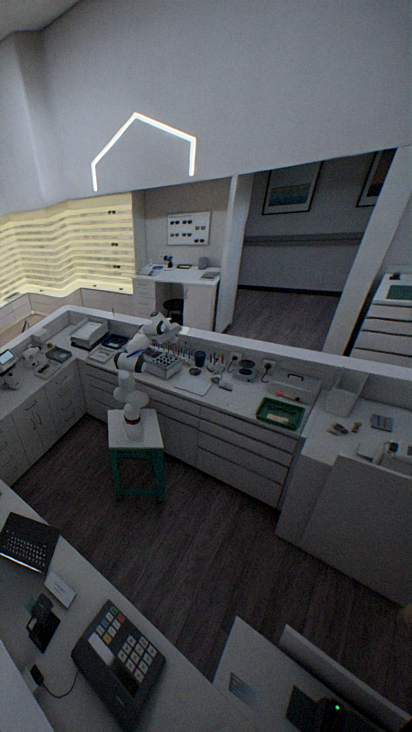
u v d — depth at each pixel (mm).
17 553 1657
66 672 1264
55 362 3050
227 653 1209
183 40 2944
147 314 4592
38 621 1295
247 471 2274
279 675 1144
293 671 1145
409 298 2650
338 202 3903
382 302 2721
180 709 1130
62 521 2638
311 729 1021
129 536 2415
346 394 1820
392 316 2728
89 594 1448
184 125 3243
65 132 4245
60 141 4365
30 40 3766
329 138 2616
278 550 2141
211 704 1124
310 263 4373
